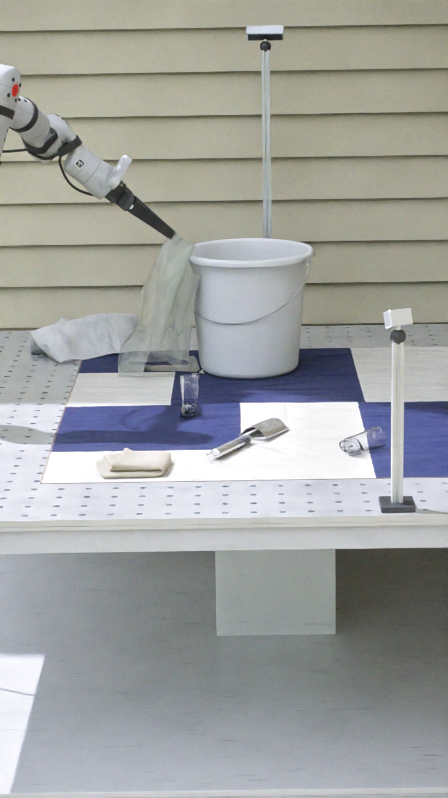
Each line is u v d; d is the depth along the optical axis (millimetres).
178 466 3498
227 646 4002
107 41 4608
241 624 4054
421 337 4522
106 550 3229
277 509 3239
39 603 4272
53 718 3658
